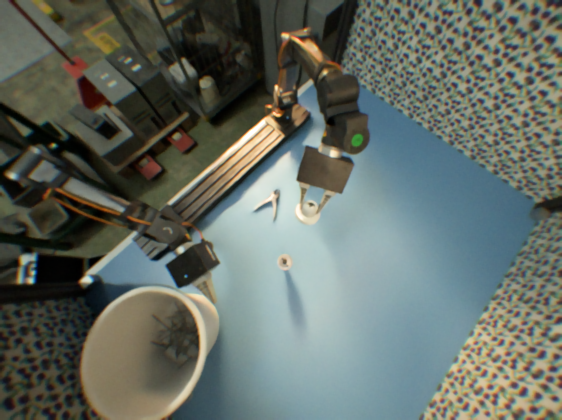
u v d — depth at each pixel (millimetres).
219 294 826
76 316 733
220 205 932
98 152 1683
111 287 831
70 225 1648
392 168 989
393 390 738
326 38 1290
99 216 1846
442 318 805
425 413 713
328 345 777
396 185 964
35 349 561
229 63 1887
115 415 493
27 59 2353
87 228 1814
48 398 503
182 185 1935
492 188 962
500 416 552
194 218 873
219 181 921
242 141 1031
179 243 598
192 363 731
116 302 560
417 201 942
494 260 869
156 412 497
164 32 1258
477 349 727
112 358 587
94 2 2647
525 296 725
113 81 1561
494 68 733
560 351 549
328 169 515
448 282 843
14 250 1569
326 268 857
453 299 825
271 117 1007
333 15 1264
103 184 1746
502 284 832
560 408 478
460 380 698
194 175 1964
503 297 789
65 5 2628
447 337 787
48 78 2290
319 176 526
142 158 1964
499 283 843
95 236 1795
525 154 845
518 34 644
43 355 565
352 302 820
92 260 1614
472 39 720
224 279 842
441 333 791
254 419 713
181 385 580
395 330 793
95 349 546
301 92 1120
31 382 502
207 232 897
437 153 1014
